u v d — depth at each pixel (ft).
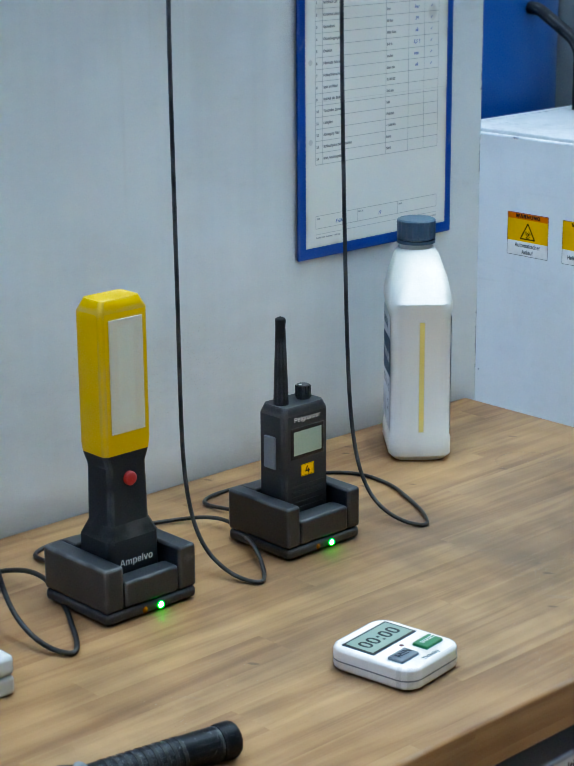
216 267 5.835
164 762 3.959
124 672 4.539
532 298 10.251
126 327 4.727
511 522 5.537
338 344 6.299
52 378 5.467
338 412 6.368
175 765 3.975
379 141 6.212
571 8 12.178
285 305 6.083
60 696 4.412
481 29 6.483
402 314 5.953
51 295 5.402
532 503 5.697
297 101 5.915
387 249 6.374
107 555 4.844
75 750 4.144
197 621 4.838
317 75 5.948
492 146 10.245
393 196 6.315
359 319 6.347
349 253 6.246
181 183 5.663
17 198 5.248
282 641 4.711
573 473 5.970
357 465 5.592
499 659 4.596
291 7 5.833
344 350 6.326
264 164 5.889
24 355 5.378
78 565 4.828
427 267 6.017
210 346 5.886
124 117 5.457
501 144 10.194
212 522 5.556
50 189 5.323
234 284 5.904
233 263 5.883
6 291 5.287
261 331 6.031
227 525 5.530
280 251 6.017
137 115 5.490
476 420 6.537
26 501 5.493
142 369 4.793
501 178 10.243
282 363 5.213
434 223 6.078
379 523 5.537
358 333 6.358
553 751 4.749
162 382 5.774
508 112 11.279
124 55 5.411
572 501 5.712
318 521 5.282
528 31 11.229
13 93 5.166
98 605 4.796
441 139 6.427
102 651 4.660
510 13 11.107
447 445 6.101
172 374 5.797
